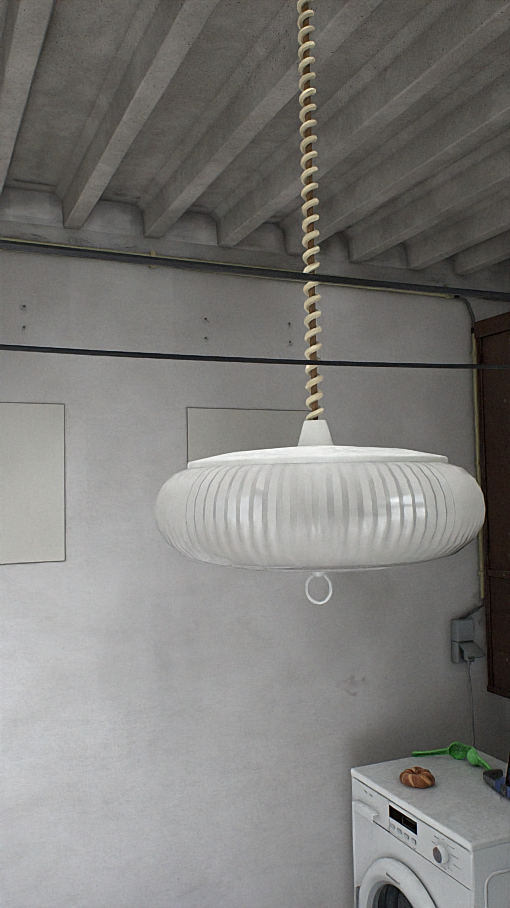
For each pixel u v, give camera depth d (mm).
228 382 2688
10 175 2329
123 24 1588
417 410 3008
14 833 2322
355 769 2497
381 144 2166
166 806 2516
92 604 2455
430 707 2956
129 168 2295
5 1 1480
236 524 684
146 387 2567
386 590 2905
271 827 2662
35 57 1511
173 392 2604
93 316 2507
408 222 2560
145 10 1527
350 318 2906
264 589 2701
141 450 2548
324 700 2773
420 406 3014
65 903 2371
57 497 2426
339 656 2807
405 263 3023
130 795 2471
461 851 1997
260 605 2691
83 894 2395
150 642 2525
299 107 1947
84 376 2484
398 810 2258
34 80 1797
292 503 665
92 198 2239
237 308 2718
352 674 2825
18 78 1586
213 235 2696
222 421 2668
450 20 1515
